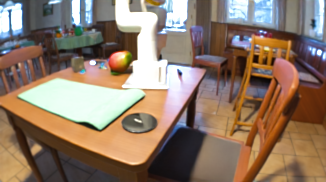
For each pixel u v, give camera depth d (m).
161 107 0.624
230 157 0.785
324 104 1.721
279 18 3.176
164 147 0.875
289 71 0.542
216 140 0.908
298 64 2.852
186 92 0.746
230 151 0.824
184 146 0.863
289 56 1.406
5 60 0.856
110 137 0.460
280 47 1.400
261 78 3.398
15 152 1.285
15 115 0.536
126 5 0.737
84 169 1.271
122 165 0.387
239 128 1.856
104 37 4.737
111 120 0.521
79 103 0.618
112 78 0.894
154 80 0.779
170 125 0.527
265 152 0.493
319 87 1.707
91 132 0.475
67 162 1.316
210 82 3.159
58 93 0.694
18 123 0.635
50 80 0.867
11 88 2.756
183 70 1.034
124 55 0.916
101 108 0.563
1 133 1.495
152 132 0.490
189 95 0.720
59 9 4.958
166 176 0.702
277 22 3.224
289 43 1.351
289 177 1.152
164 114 0.581
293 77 0.449
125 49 4.651
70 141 0.432
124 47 4.641
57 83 0.799
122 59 0.912
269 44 1.423
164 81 0.789
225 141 0.900
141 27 0.729
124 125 0.502
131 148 0.425
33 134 0.598
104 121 0.504
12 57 0.917
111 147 0.423
